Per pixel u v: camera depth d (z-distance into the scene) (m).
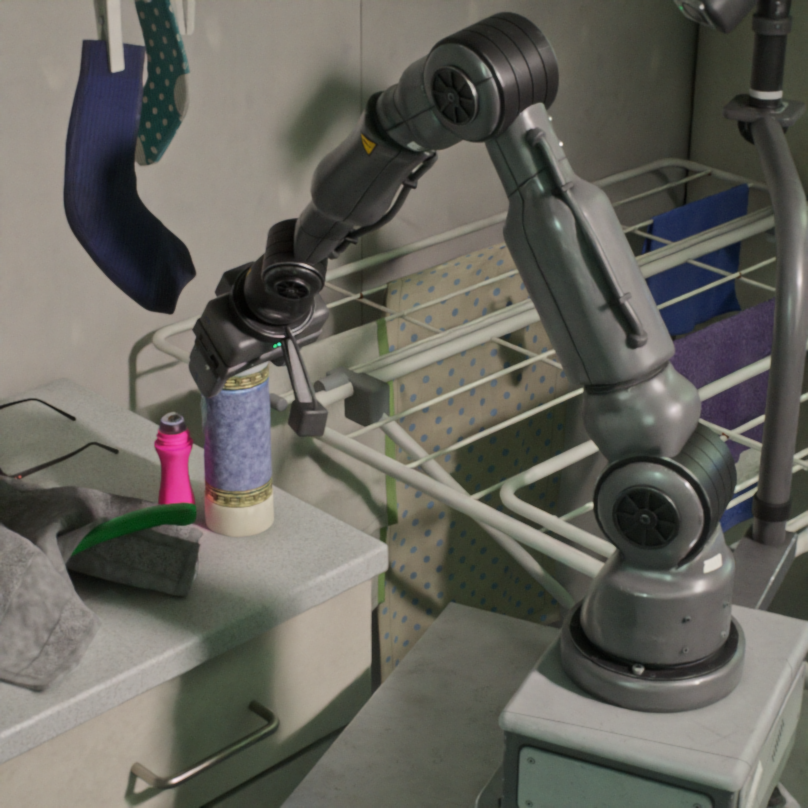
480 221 2.313
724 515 2.129
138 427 1.846
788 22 1.573
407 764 1.493
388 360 1.943
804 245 1.393
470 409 2.299
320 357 1.978
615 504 1.224
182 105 1.555
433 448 2.272
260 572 1.598
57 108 1.848
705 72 2.578
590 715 1.257
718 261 2.434
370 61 2.140
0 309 1.877
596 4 2.399
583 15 2.388
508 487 1.655
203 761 1.530
